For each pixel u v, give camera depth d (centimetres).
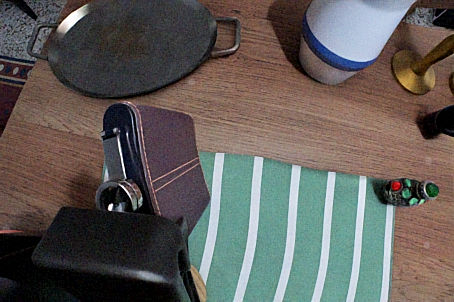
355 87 32.9
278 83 32.8
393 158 30.4
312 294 26.3
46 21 128.5
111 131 11.1
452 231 27.9
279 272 27.0
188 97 32.3
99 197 10.4
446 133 27.0
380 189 29.1
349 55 24.1
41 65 34.1
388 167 30.1
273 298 26.3
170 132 16.5
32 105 32.4
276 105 32.1
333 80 31.0
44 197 29.1
